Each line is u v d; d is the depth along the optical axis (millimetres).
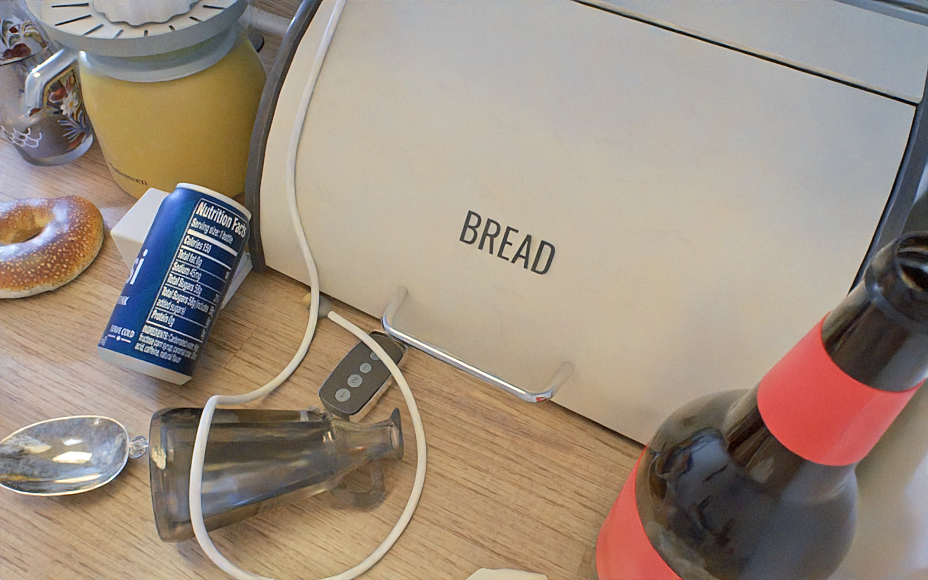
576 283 406
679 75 404
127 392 463
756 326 374
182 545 404
